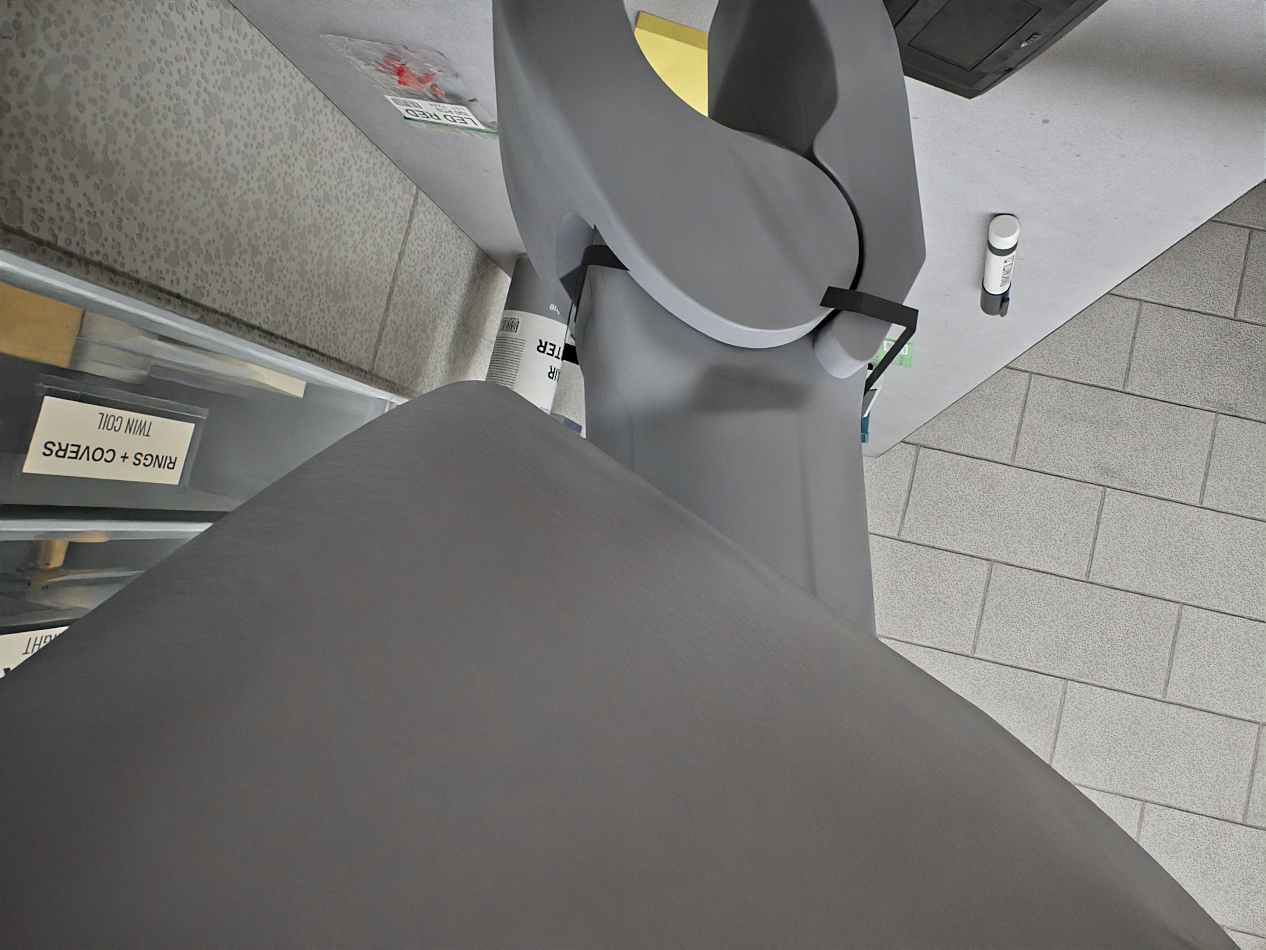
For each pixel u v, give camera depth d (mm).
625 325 179
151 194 428
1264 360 1848
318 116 545
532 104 177
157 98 419
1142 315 1866
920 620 1827
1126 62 328
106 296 230
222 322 500
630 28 179
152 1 404
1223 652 1799
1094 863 51
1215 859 1764
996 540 1836
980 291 627
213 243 478
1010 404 1860
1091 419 1851
